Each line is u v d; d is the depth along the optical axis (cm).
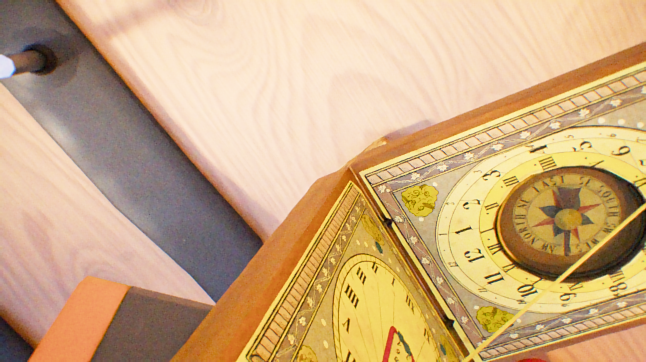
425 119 26.0
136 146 25.4
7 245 27.1
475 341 14.1
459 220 13.1
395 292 11.9
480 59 25.2
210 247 26.7
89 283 7.8
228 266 26.9
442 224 13.2
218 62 24.9
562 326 13.7
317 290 8.9
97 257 27.5
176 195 26.1
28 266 27.5
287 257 8.6
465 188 12.8
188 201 26.2
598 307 13.4
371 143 26.2
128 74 24.9
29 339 28.7
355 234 11.4
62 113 24.9
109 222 27.0
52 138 25.3
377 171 12.9
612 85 11.7
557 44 25.2
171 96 25.2
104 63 24.4
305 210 10.9
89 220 26.9
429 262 13.5
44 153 25.8
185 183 26.0
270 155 26.2
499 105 12.4
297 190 26.8
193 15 24.2
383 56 25.1
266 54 24.8
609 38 25.2
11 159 25.9
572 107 12.0
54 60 23.8
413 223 13.3
